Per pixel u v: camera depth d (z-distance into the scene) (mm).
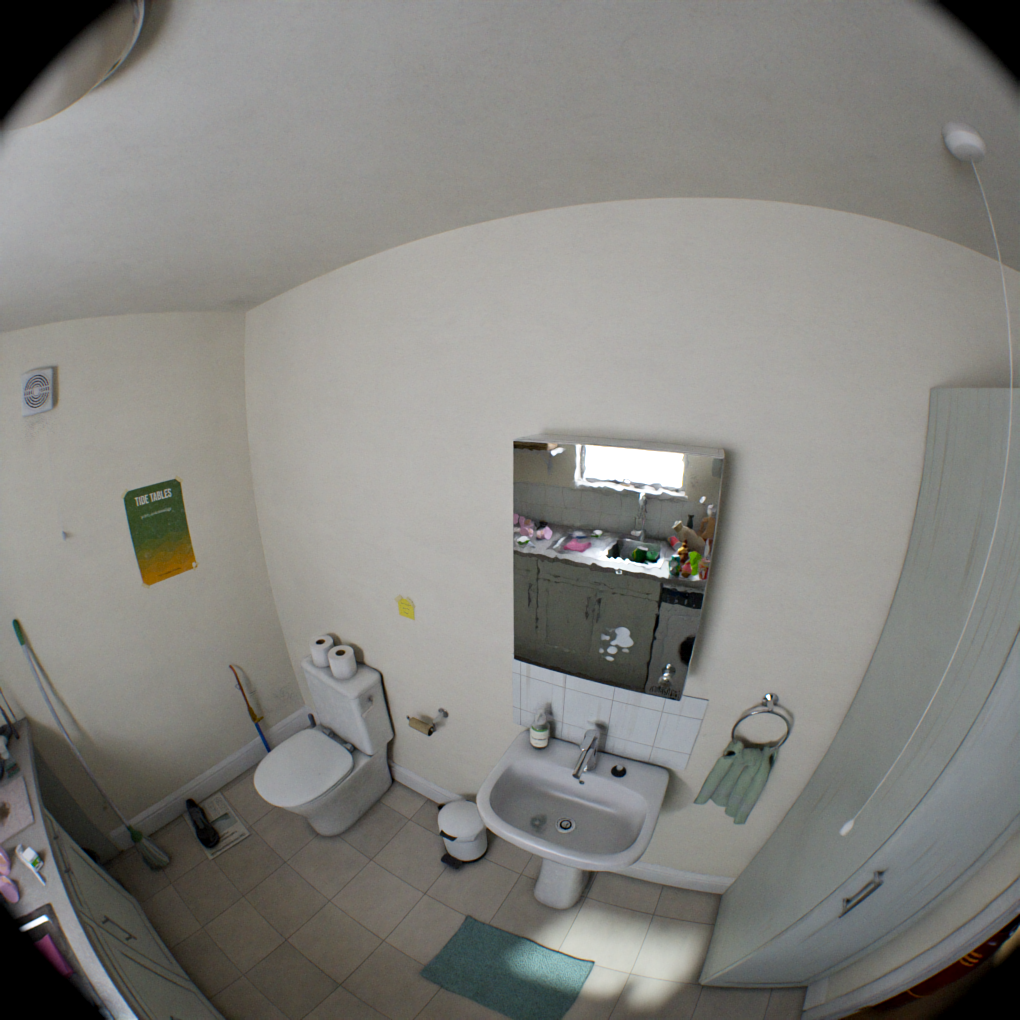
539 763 1130
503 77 350
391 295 1102
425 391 1128
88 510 953
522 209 842
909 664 534
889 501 663
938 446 525
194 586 1461
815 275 624
